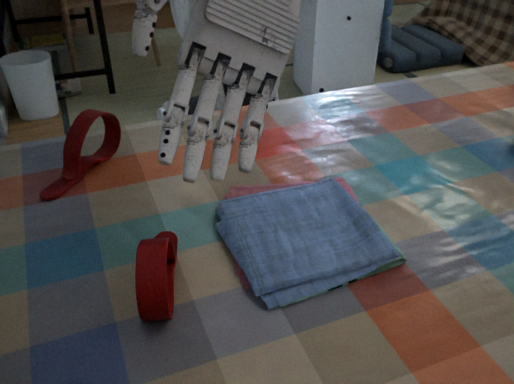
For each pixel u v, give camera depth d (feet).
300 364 1.212
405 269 1.480
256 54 1.264
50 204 1.712
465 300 1.385
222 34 1.222
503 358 1.234
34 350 1.234
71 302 1.360
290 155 1.992
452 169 1.925
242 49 1.249
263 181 1.841
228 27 1.211
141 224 1.632
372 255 1.444
